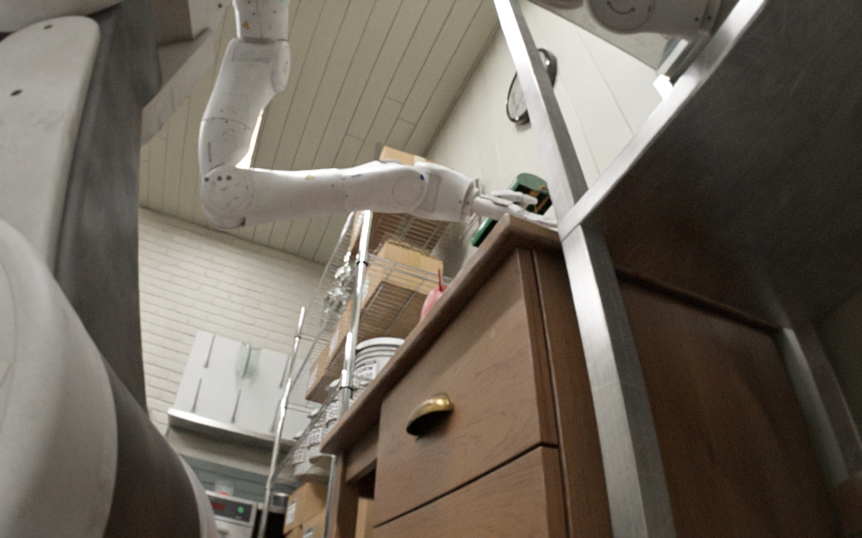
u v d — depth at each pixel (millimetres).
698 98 339
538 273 487
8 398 90
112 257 238
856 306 508
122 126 318
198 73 540
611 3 407
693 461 401
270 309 3335
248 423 2742
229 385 2847
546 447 369
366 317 1713
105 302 209
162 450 185
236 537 1825
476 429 459
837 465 460
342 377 1176
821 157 364
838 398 467
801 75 312
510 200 949
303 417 2908
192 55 514
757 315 540
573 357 430
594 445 373
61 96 233
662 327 514
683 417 434
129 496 131
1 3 295
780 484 424
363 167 873
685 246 456
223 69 805
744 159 375
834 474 459
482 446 437
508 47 2161
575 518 322
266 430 2760
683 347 506
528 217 844
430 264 1698
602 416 333
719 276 488
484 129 2151
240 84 794
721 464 412
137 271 293
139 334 262
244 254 3543
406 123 2839
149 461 157
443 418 533
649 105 1087
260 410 2826
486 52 2458
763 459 439
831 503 446
